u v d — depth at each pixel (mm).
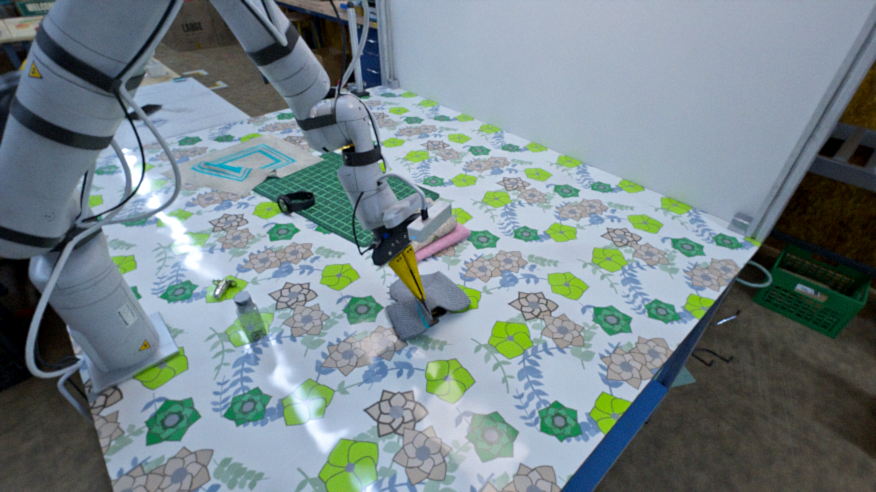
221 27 5609
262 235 1005
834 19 796
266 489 564
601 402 673
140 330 693
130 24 424
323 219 1057
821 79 843
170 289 857
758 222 997
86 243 607
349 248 971
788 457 1448
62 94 438
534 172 1275
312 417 645
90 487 1336
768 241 2319
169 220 1047
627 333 786
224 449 605
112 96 464
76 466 1385
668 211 1117
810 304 1866
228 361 723
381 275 901
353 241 988
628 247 992
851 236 2045
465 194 1168
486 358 736
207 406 657
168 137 1515
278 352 739
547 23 1227
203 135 1444
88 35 416
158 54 5316
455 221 986
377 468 587
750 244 1009
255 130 1484
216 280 856
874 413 1583
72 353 1736
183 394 672
